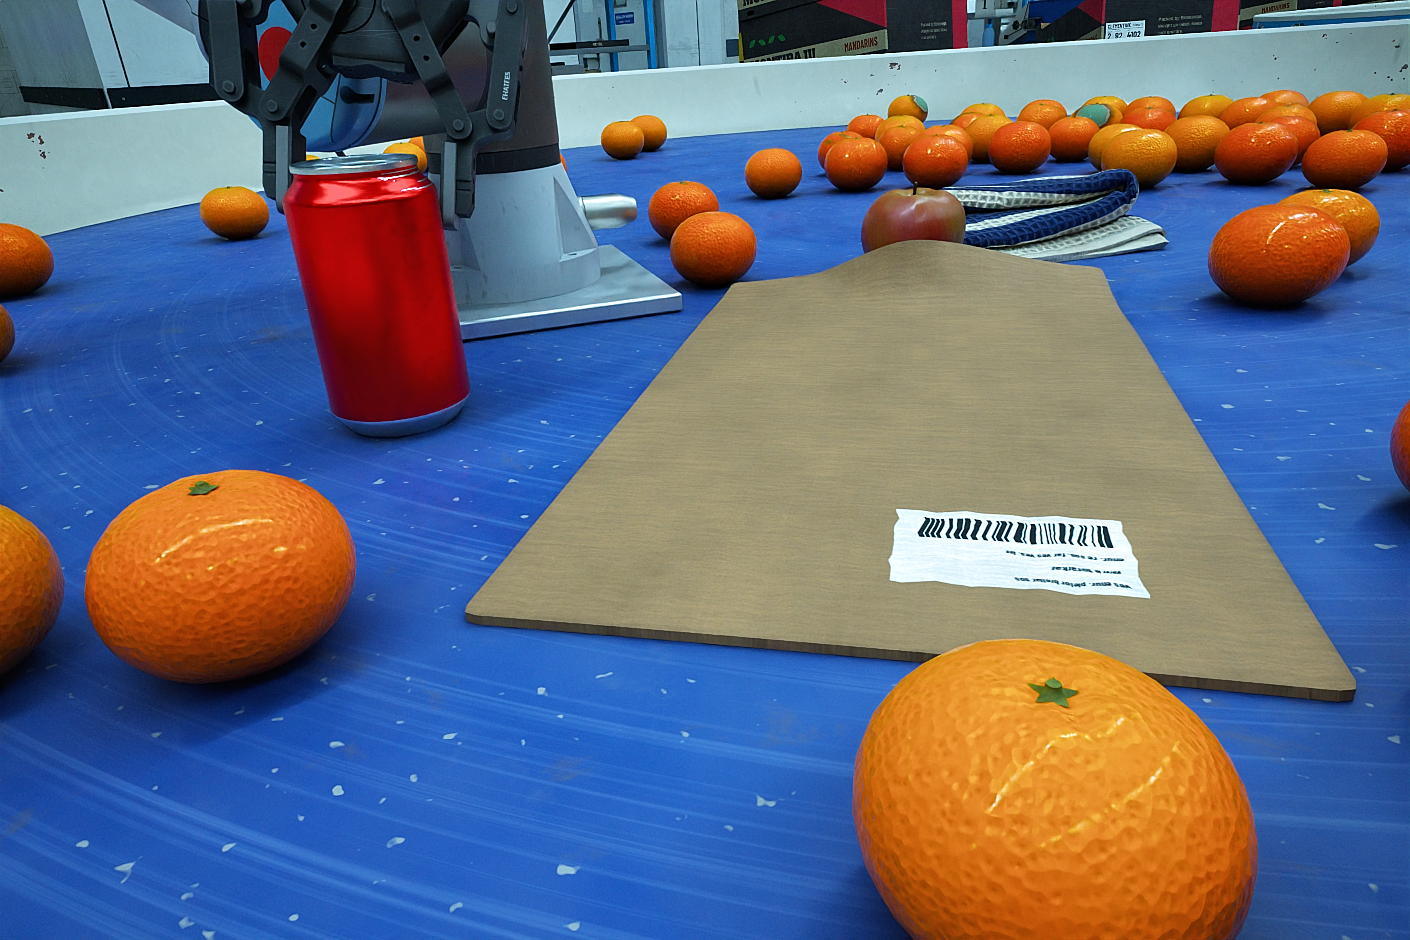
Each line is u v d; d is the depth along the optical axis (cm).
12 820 23.4
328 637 29.8
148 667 25.8
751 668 27.1
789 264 75.1
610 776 23.4
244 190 98.6
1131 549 31.3
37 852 22.4
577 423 45.7
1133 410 42.3
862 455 39.4
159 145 125.5
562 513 36.1
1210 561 30.4
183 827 22.8
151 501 26.6
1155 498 34.5
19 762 25.4
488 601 30.5
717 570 31.5
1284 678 24.9
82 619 31.7
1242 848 15.6
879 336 54.7
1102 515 33.5
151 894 21.0
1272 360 48.2
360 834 22.2
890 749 17.1
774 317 59.8
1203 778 15.7
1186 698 25.0
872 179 105.3
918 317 57.8
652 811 22.3
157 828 22.8
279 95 43.0
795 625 28.3
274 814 23.0
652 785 23.1
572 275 64.9
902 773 16.6
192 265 88.0
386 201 40.8
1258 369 47.1
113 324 68.8
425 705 26.4
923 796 16.1
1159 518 33.1
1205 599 28.4
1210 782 15.8
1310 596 28.9
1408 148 93.9
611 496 37.2
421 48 43.0
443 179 44.3
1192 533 32.0
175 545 25.2
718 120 182.6
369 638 29.7
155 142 125.0
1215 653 26.0
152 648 25.3
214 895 20.9
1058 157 118.0
